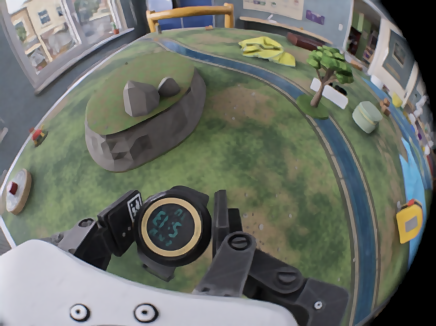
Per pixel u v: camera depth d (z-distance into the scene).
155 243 0.076
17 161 0.235
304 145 0.167
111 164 0.177
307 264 0.091
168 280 0.084
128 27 1.437
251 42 0.384
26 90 0.592
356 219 0.095
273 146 0.172
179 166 0.173
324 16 0.781
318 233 0.105
